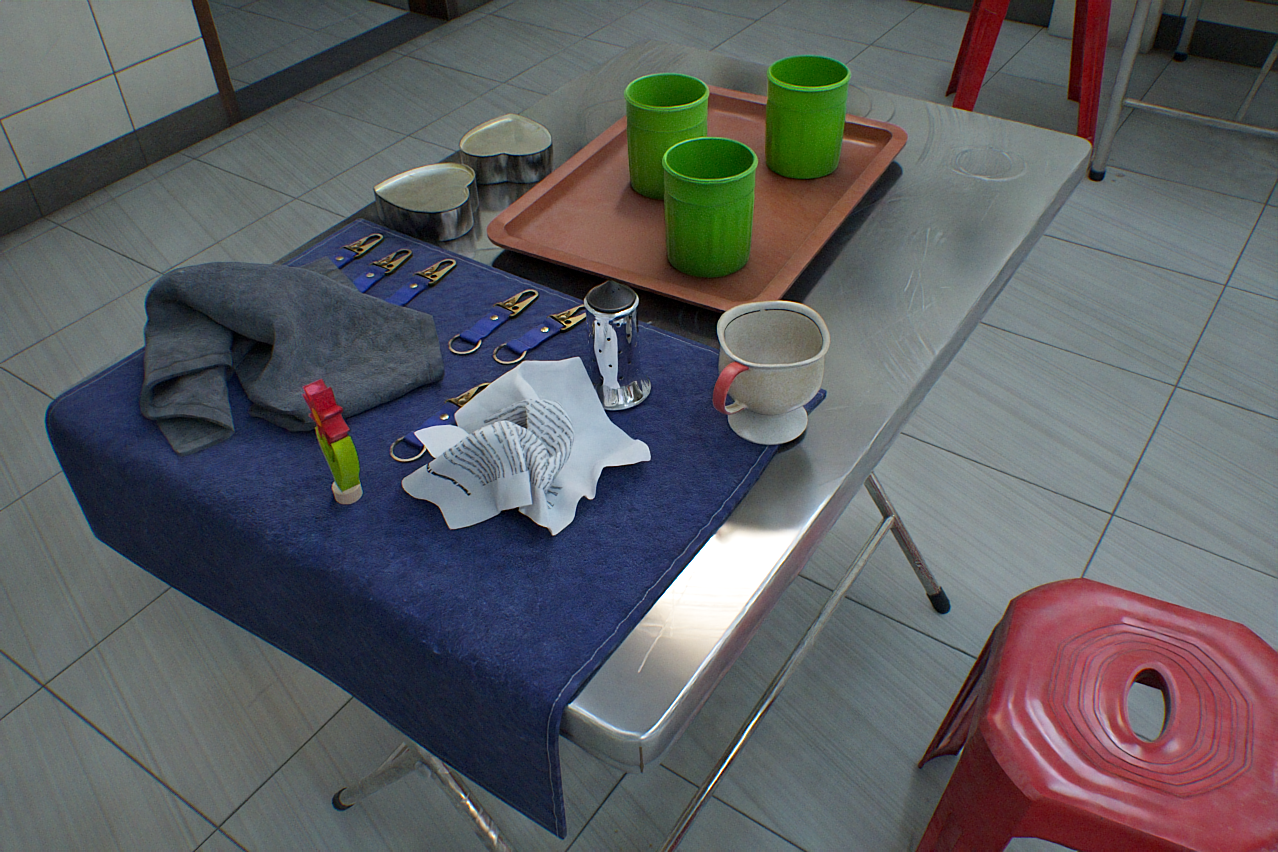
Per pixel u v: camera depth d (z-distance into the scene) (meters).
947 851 1.046
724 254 0.965
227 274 0.872
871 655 1.577
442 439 0.758
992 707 0.985
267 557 0.763
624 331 0.804
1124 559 1.700
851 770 1.437
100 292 2.374
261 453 0.820
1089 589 1.083
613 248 1.026
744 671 1.563
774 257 1.005
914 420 1.967
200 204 2.660
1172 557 1.701
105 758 1.486
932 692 1.525
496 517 0.761
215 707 1.543
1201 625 1.045
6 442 1.999
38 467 1.944
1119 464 1.864
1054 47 3.230
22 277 2.431
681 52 1.388
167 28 2.729
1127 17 3.141
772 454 0.806
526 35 3.427
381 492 0.784
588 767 1.452
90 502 0.911
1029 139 1.177
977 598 1.651
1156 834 0.890
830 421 0.833
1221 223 2.447
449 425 0.777
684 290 0.936
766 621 1.630
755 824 1.383
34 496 1.887
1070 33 3.257
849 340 0.911
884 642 1.594
